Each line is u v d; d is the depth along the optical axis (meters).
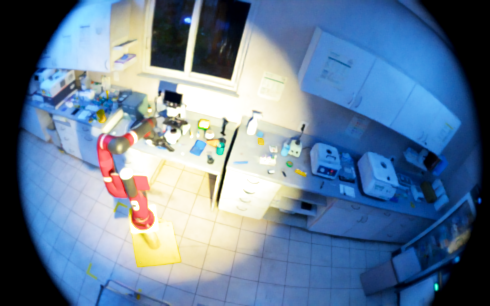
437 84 1.404
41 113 1.889
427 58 1.272
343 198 1.850
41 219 1.539
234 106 2.114
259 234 2.382
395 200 1.956
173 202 2.394
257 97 2.004
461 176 1.916
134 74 1.958
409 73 1.458
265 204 2.151
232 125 2.259
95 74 1.971
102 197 2.128
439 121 1.379
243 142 2.036
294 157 2.062
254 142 2.073
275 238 2.388
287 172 1.901
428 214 1.975
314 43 1.356
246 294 1.845
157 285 1.674
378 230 2.286
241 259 2.119
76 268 1.415
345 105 1.552
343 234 2.422
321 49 1.281
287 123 2.158
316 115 2.031
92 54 1.452
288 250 2.310
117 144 1.027
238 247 2.211
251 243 2.280
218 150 1.967
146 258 1.828
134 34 1.614
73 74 1.783
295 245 2.371
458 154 1.870
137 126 1.219
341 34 1.415
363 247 2.506
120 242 1.852
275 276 2.050
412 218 2.032
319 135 2.192
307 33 1.480
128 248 1.842
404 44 1.281
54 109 1.683
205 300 1.704
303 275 2.109
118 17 1.298
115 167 2.222
